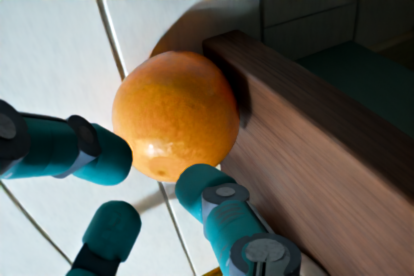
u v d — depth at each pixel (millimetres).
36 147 74
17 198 273
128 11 230
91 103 259
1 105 68
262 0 282
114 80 257
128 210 123
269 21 297
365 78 298
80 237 341
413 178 134
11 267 315
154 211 375
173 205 385
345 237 184
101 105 265
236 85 244
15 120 70
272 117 212
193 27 264
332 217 190
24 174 75
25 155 68
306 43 337
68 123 92
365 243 166
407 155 145
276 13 296
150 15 240
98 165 103
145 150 203
